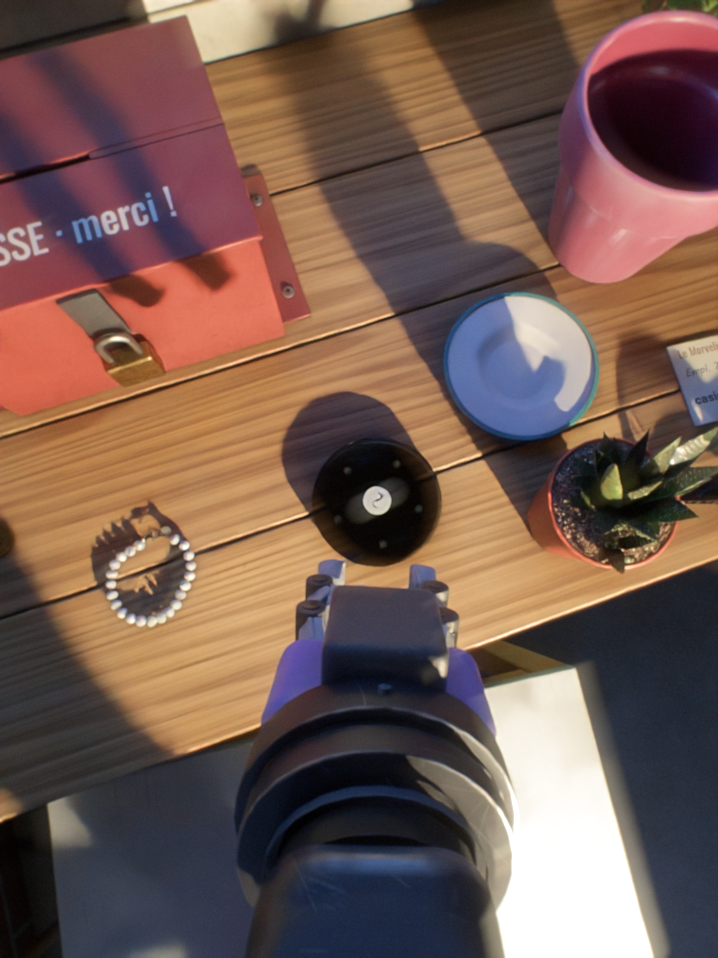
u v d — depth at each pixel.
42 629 0.381
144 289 0.316
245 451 0.408
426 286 0.436
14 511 0.395
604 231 0.367
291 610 0.388
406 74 0.472
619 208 0.333
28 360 0.343
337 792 0.107
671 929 1.161
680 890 1.175
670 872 1.181
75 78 0.317
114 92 0.316
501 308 0.419
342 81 0.469
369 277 0.436
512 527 0.403
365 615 0.138
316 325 0.428
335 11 0.467
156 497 0.400
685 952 1.154
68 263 0.296
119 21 0.422
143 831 0.428
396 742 0.110
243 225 0.303
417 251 0.441
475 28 0.482
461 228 0.446
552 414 0.405
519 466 0.411
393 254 0.440
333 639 0.126
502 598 0.393
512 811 0.123
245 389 0.416
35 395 0.385
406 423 0.415
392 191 0.451
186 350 0.395
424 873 0.095
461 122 0.464
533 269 0.442
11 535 0.389
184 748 0.369
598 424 0.419
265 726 0.129
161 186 0.306
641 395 0.424
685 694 1.249
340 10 0.467
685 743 1.230
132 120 0.313
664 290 0.441
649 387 0.425
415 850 0.098
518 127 0.465
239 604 0.387
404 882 0.094
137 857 0.425
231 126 0.458
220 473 0.404
